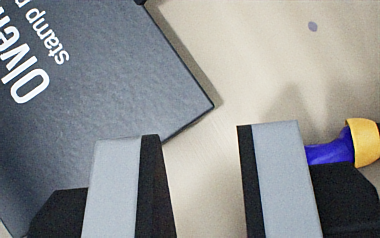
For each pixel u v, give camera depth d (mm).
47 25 236
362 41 242
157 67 231
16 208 234
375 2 242
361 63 241
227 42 247
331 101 242
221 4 248
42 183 234
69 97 234
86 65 234
